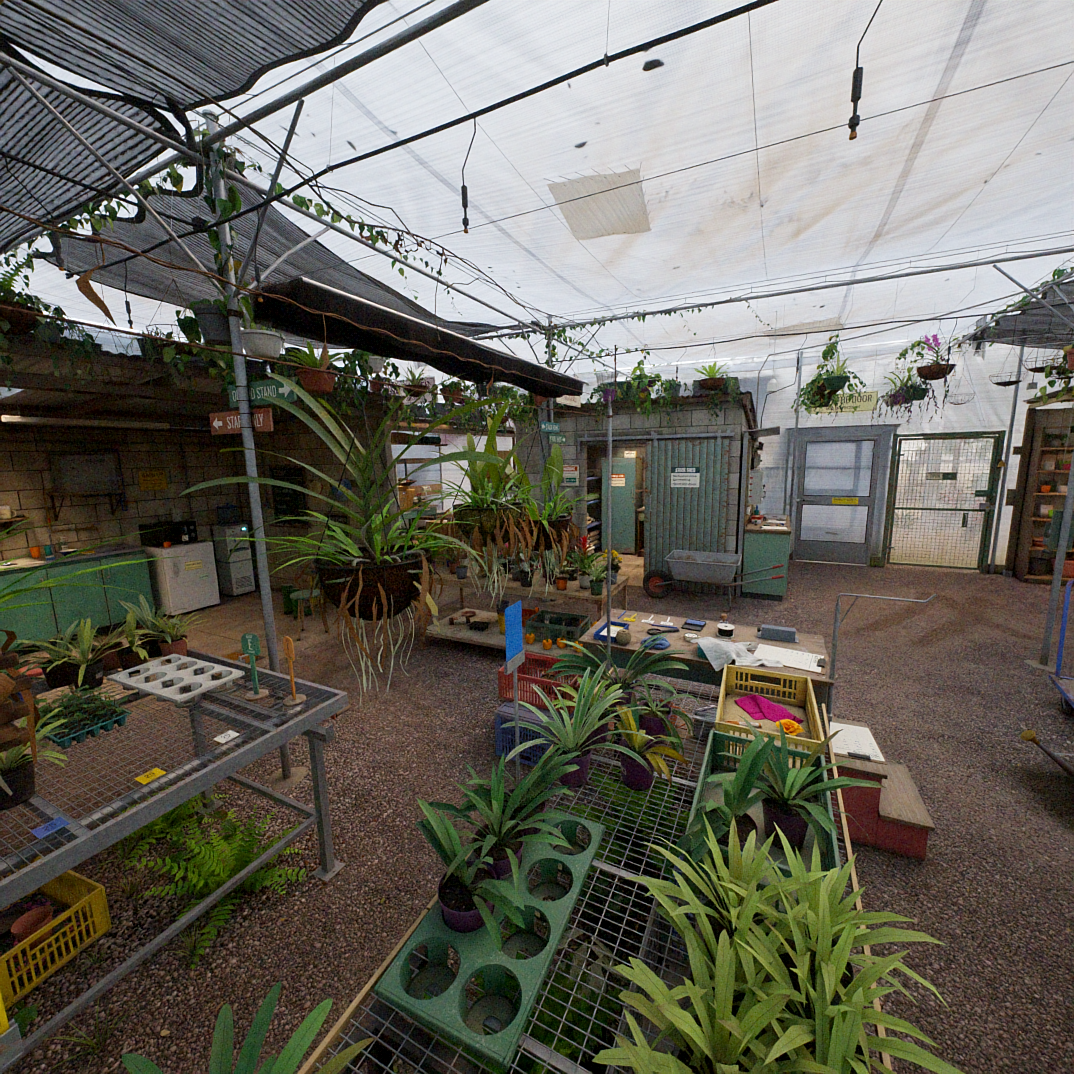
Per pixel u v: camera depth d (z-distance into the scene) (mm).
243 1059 650
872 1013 700
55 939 1809
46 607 4763
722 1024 711
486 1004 921
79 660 2177
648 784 1502
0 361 3087
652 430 6320
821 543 7930
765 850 971
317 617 5645
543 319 5586
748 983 828
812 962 881
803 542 8047
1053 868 2101
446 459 883
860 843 2246
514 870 1032
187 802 2390
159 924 1922
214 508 6609
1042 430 6306
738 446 5888
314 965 1753
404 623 5392
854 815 2238
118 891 2074
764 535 5892
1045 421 6474
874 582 6712
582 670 1923
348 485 5814
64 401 4257
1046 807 2460
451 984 958
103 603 5169
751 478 6073
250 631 5219
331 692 2143
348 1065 834
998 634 4748
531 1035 1273
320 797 2074
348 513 902
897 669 4039
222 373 3571
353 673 4155
